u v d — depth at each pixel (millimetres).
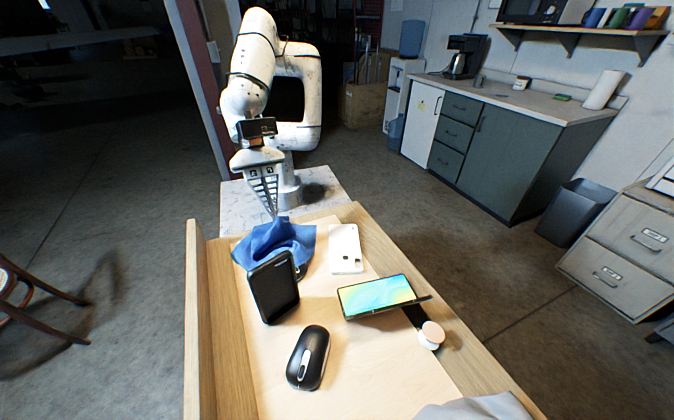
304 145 723
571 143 1707
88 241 1916
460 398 370
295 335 441
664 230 1250
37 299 1529
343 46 3907
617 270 1457
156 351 1309
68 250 1841
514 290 1639
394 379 391
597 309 1542
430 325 433
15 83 5557
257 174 525
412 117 2793
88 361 1266
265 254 559
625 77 1658
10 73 5686
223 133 1845
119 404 1131
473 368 408
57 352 1296
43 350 1303
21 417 1089
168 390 1176
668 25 1456
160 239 1946
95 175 2672
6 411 1104
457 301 1569
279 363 405
